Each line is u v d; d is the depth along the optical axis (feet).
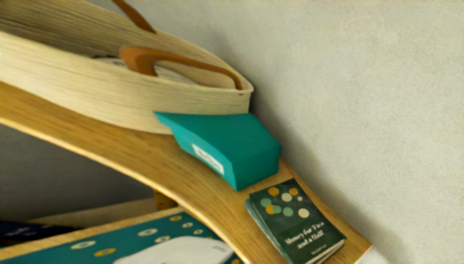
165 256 1.983
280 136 1.627
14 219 3.477
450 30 0.853
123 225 2.216
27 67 1.074
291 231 1.045
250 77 1.631
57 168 3.279
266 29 1.337
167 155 1.150
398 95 1.065
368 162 1.275
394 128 1.133
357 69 1.112
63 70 1.054
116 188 3.649
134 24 1.513
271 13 1.262
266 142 1.314
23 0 1.395
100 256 2.043
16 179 3.234
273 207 1.089
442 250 1.260
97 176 3.466
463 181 1.067
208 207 0.996
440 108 1.000
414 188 1.198
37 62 1.043
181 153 1.187
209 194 1.050
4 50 1.029
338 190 1.471
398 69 1.019
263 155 1.237
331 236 1.186
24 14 1.404
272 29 1.310
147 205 3.819
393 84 1.056
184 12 1.668
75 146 1.080
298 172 1.641
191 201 0.992
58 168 3.281
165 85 1.129
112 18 1.483
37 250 2.048
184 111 1.227
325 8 1.063
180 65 1.653
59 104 1.223
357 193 1.397
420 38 0.922
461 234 1.168
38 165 3.211
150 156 1.120
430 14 0.857
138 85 1.100
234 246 0.910
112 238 2.135
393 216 1.328
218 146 1.041
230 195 1.103
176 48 1.606
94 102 1.138
